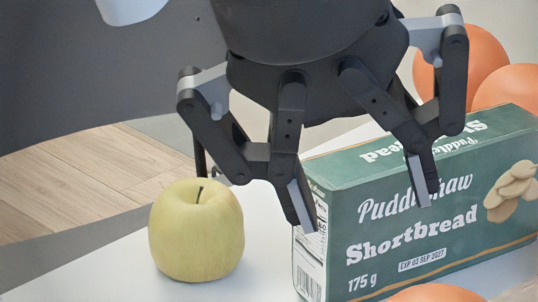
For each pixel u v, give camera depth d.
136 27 1.426
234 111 2.440
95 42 1.403
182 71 0.526
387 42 0.503
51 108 1.387
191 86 0.516
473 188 0.878
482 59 1.077
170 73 1.464
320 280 0.834
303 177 0.568
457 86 0.521
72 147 2.611
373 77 0.511
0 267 1.357
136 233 0.936
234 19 0.466
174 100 1.475
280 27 0.460
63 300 0.848
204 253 0.848
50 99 1.384
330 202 0.798
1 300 0.844
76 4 1.378
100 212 2.362
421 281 0.886
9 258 1.377
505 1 1.878
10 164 2.526
